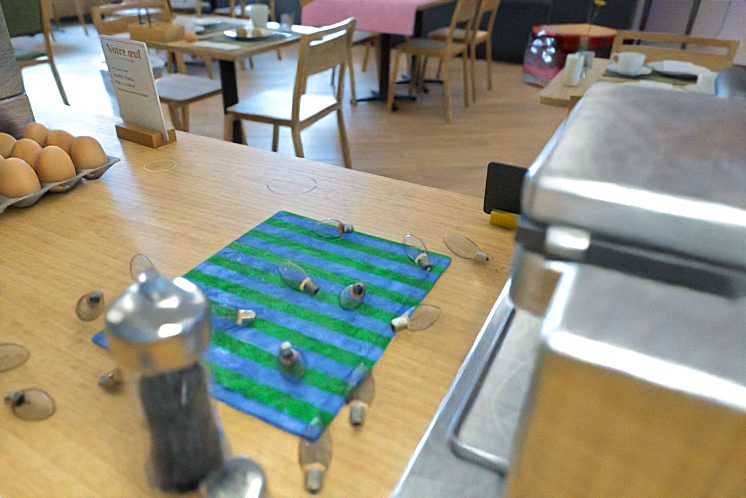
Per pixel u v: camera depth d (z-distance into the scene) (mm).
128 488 347
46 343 462
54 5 6390
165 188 730
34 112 996
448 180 3016
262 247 596
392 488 351
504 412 349
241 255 581
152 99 829
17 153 697
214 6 5326
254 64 5311
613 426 175
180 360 267
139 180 750
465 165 3208
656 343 169
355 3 3711
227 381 423
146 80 815
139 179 753
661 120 316
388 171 3107
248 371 432
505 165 623
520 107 4251
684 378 159
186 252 592
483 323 497
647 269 244
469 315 507
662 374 161
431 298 529
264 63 5357
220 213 671
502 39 5470
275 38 2447
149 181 748
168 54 4807
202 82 2908
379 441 382
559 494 198
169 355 262
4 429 384
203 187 735
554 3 5118
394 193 731
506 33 5428
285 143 3459
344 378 428
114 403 407
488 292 539
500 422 342
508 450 324
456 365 449
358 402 393
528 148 3474
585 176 244
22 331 474
